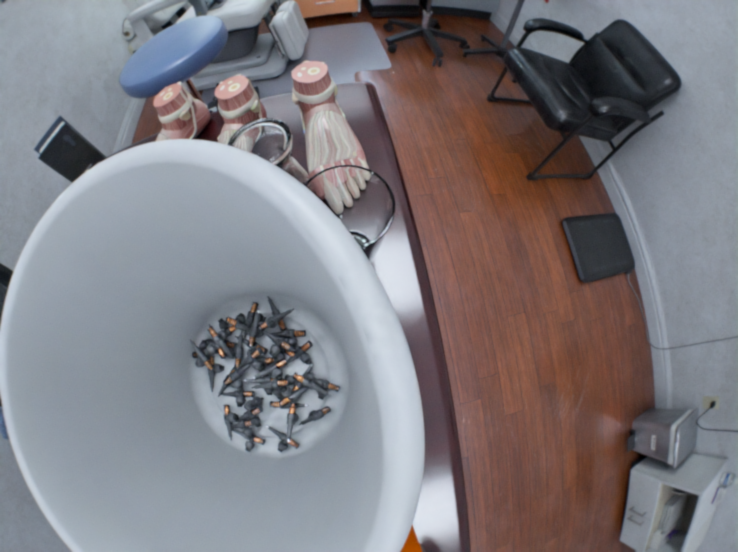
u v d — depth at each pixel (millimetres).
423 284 393
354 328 108
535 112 1411
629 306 1155
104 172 119
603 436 1015
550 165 1322
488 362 1112
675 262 904
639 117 698
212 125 457
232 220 172
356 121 451
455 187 1278
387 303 104
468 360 1115
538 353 1116
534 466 1005
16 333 108
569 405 1061
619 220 1206
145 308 249
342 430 278
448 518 319
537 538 907
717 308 644
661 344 1024
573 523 910
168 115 362
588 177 1291
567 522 916
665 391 965
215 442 313
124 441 194
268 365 359
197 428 309
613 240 1179
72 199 119
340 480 175
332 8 1479
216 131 453
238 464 291
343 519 123
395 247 402
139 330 251
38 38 357
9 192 516
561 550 871
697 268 761
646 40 539
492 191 1276
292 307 378
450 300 1167
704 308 729
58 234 126
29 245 110
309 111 385
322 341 369
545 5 1070
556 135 1375
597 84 900
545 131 1378
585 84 955
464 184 1282
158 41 590
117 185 131
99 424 176
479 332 1139
